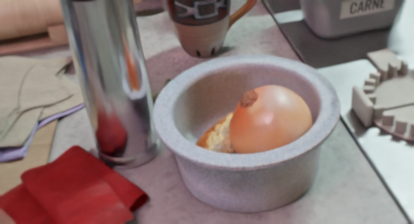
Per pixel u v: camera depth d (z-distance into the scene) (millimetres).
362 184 541
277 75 590
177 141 503
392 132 592
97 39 499
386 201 521
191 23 705
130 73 530
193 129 604
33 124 645
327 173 558
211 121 619
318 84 551
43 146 627
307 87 561
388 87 657
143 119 565
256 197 509
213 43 733
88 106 554
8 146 613
